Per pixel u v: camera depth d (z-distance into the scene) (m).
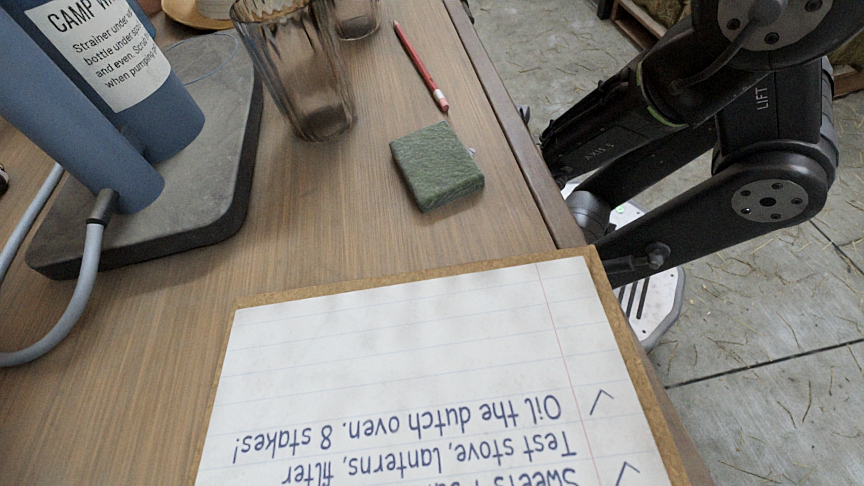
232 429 0.194
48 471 0.199
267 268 0.255
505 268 0.224
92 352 0.237
